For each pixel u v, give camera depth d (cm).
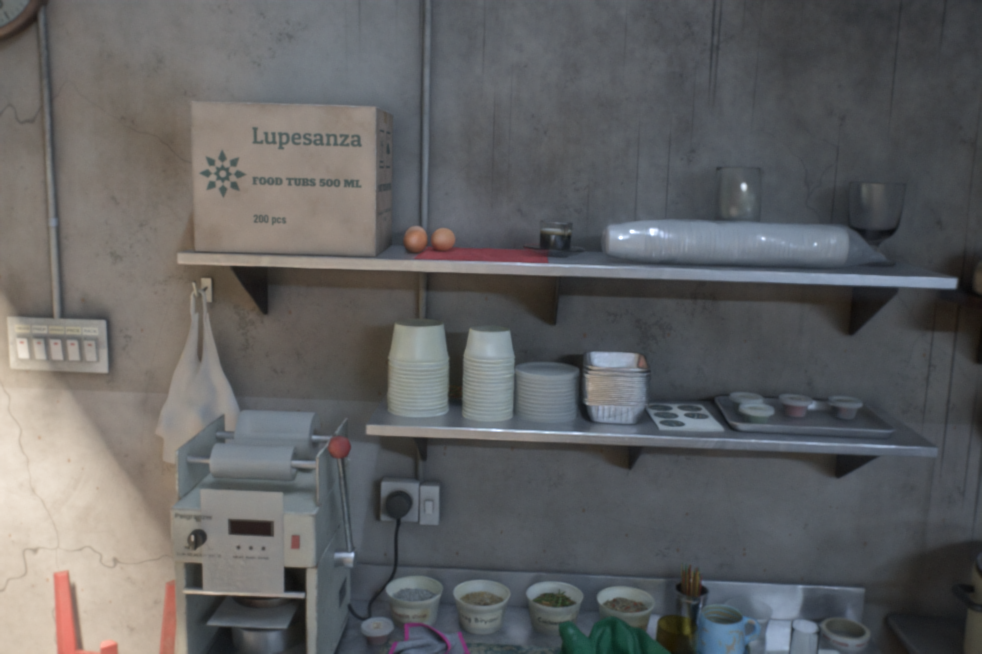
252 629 166.0
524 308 186.5
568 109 179.5
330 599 168.2
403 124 181.3
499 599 190.1
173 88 182.1
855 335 184.5
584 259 167.8
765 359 186.2
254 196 158.8
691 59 176.9
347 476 180.1
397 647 173.7
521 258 164.9
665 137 179.6
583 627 188.5
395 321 188.2
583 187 181.9
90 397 193.8
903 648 195.4
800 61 176.0
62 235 188.1
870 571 192.8
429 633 180.5
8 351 192.9
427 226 183.1
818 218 180.9
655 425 168.8
